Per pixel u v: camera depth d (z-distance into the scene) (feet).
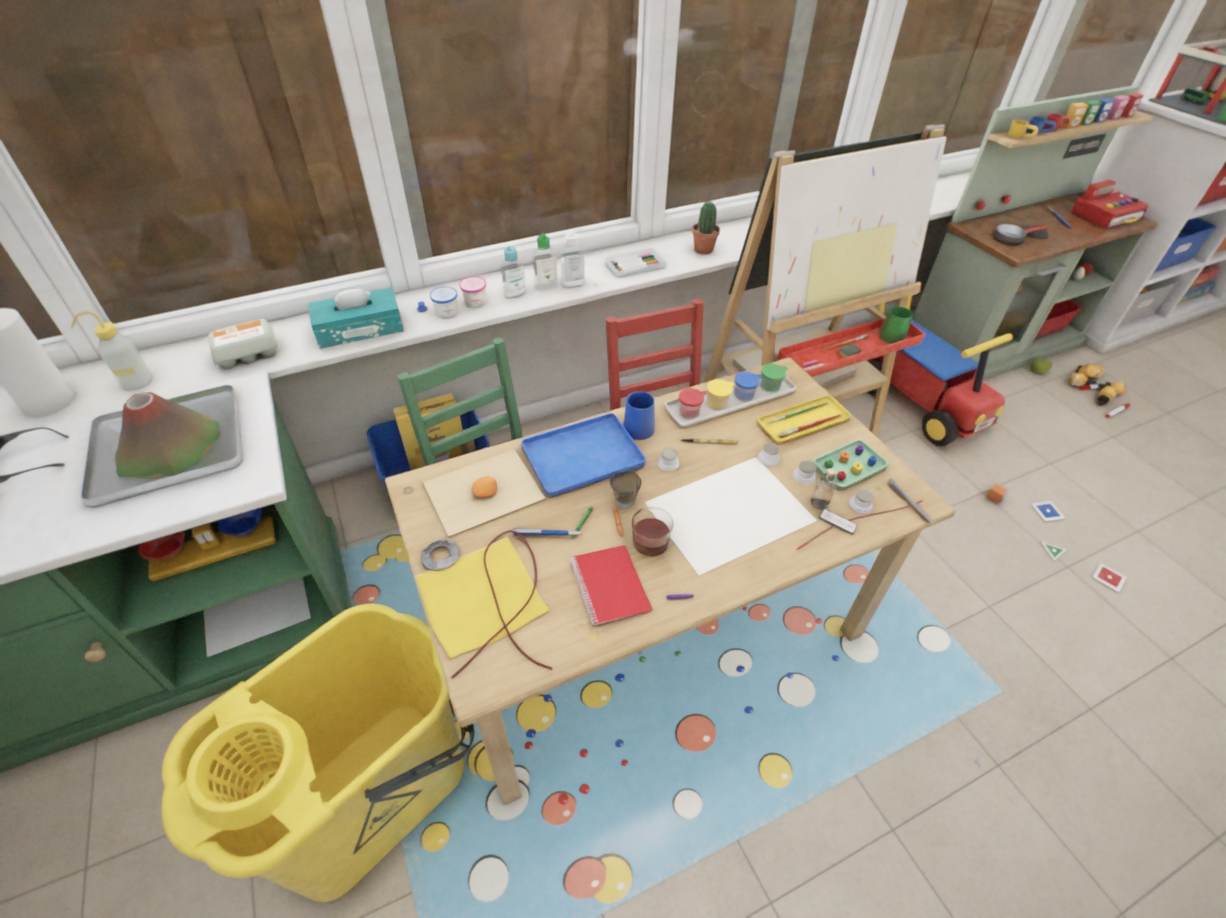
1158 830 4.751
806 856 4.640
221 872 3.356
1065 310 8.952
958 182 8.298
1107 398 8.127
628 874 4.554
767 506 4.574
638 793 4.934
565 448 4.967
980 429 7.466
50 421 4.979
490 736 3.977
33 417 5.011
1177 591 6.234
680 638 5.862
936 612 6.066
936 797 4.921
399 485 4.701
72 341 5.354
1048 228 7.688
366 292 5.668
